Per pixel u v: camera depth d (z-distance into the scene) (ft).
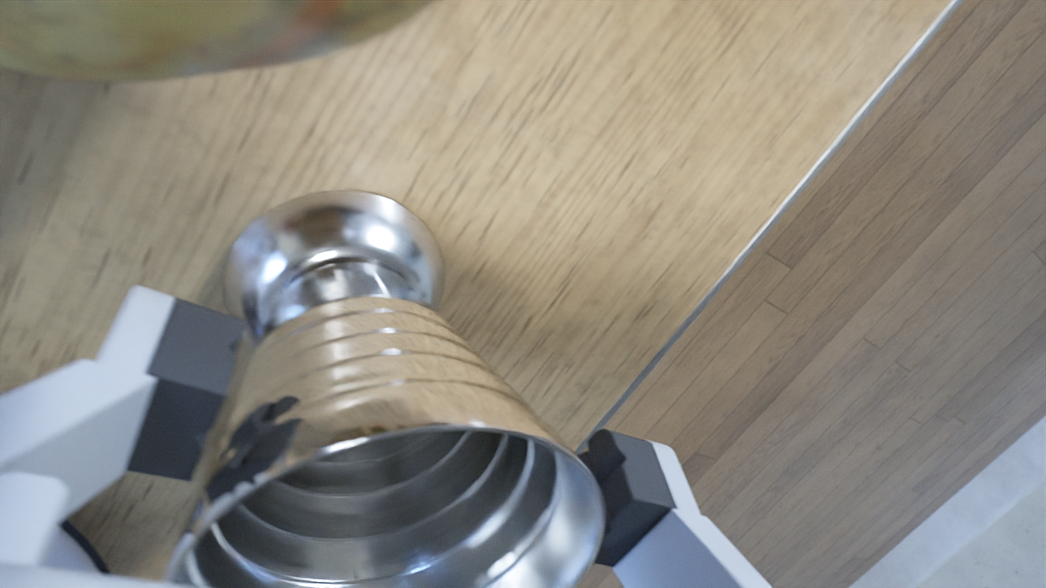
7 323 0.450
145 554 0.607
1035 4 3.689
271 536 0.398
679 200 0.576
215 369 0.283
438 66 0.446
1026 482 6.682
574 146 0.513
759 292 4.283
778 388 4.948
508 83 0.469
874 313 4.814
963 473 6.881
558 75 0.477
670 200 0.573
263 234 0.456
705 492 5.437
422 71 0.445
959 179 4.299
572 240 0.563
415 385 0.297
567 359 0.640
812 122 0.575
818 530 6.524
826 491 6.117
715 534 0.372
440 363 0.325
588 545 0.366
